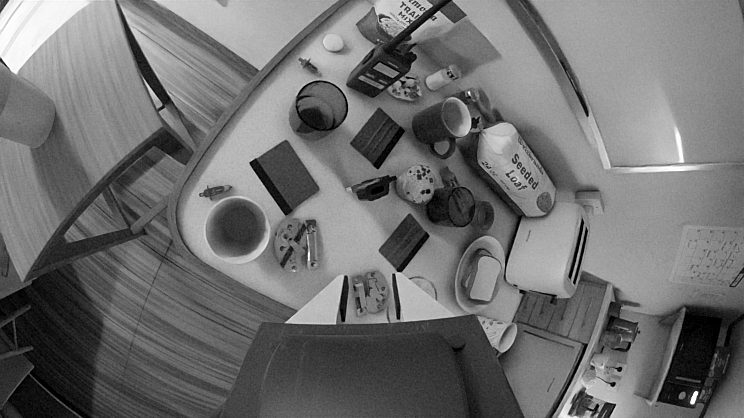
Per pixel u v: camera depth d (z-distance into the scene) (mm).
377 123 470
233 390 54
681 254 467
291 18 597
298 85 399
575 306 1129
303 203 409
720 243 282
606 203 595
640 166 394
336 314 118
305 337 58
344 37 435
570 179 624
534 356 1126
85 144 217
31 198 151
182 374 827
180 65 831
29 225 147
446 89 558
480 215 612
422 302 125
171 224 303
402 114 498
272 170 382
